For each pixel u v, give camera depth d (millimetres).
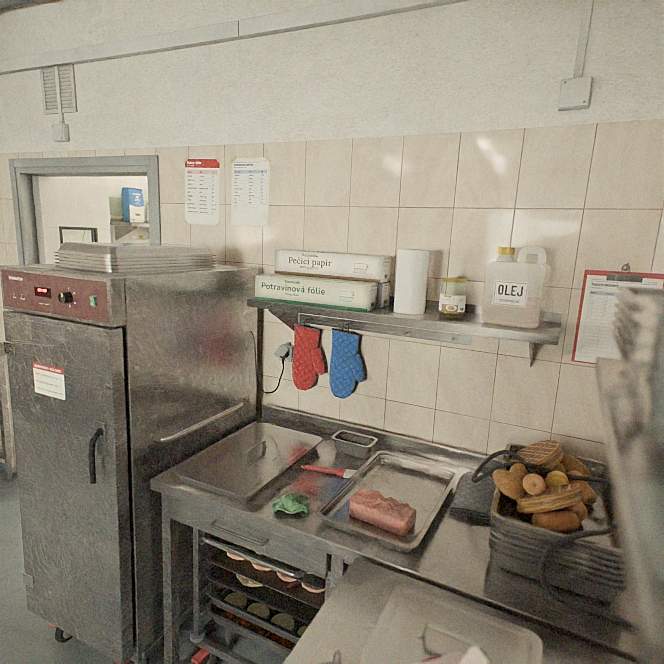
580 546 1187
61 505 1758
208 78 2183
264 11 2009
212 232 2309
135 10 2303
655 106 1486
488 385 1837
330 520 1423
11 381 1776
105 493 1632
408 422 2010
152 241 2485
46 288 1607
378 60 1832
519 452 1677
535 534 1224
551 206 1646
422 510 1561
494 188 1717
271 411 2260
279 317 2023
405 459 1847
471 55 1687
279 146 2073
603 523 1368
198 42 2130
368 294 1733
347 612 1137
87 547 1726
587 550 1178
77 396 1618
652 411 667
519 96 1641
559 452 1541
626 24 1487
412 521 1460
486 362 1826
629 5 1478
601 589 1195
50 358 1651
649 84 1484
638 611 321
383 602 1172
